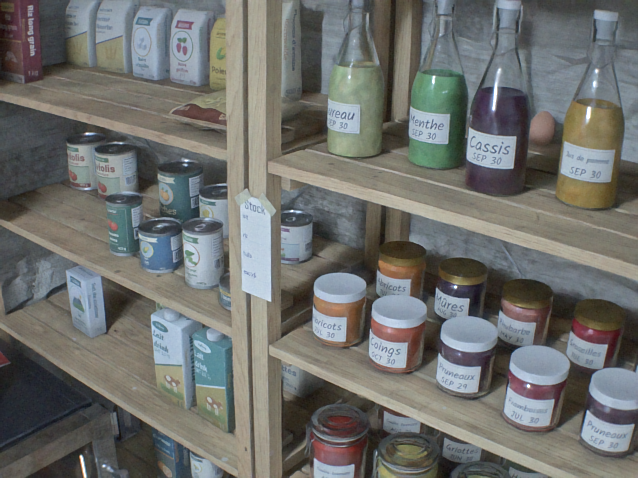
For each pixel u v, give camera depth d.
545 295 1.215
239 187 1.180
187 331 1.525
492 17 1.268
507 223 0.930
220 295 1.362
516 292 1.223
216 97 1.285
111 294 2.044
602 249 0.865
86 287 1.783
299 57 1.439
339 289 1.222
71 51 1.797
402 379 1.166
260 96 1.097
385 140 1.238
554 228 0.919
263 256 1.188
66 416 1.546
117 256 1.542
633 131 1.176
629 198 1.026
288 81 1.432
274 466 1.361
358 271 1.546
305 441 1.533
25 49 1.602
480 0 1.271
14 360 1.710
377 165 1.120
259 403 1.309
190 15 1.557
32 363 1.702
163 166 1.696
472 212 0.960
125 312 1.957
